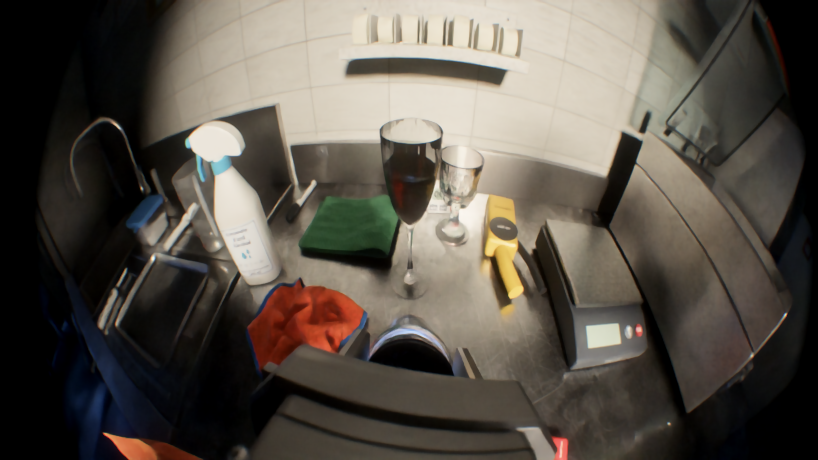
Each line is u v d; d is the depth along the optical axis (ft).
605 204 1.906
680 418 0.667
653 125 1.400
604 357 0.937
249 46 1.282
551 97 1.499
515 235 1.424
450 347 1.107
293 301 1.081
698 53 0.797
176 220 1.629
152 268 1.177
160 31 0.875
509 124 1.675
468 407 0.224
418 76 1.519
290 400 0.186
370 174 1.931
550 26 1.188
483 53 1.078
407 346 0.401
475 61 1.109
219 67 1.328
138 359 0.697
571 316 1.048
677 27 0.785
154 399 0.611
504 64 1.099
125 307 0.831
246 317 1.096
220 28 1.119
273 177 1.958
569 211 1.919
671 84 1.114
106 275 1.234
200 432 0.630
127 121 1.313
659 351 0.993
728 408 0.503
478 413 0.216
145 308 0.932
